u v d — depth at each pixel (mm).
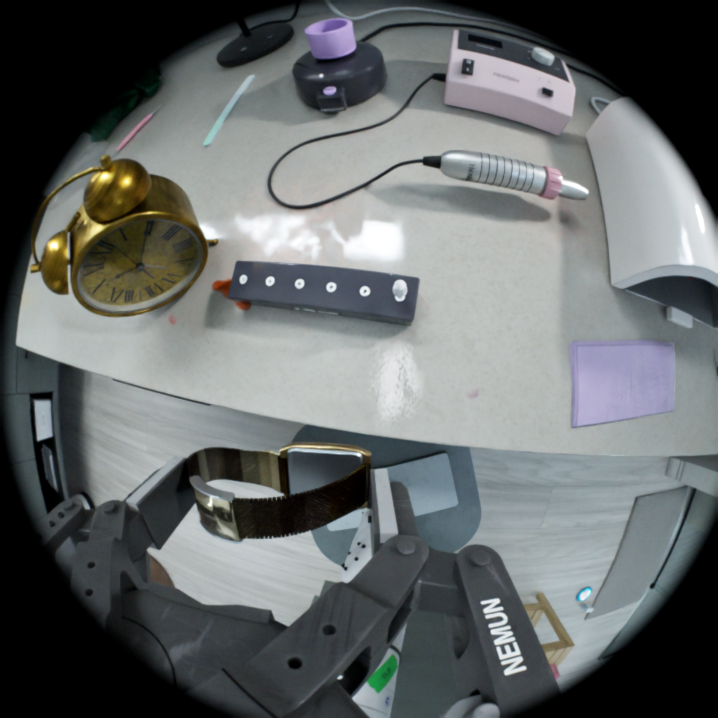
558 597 886
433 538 650
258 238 218
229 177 222
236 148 222
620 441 189
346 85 180
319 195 213
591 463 884
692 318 173
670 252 117
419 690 474
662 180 108
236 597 1031
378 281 183
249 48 206
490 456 926
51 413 835
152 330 230
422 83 191
